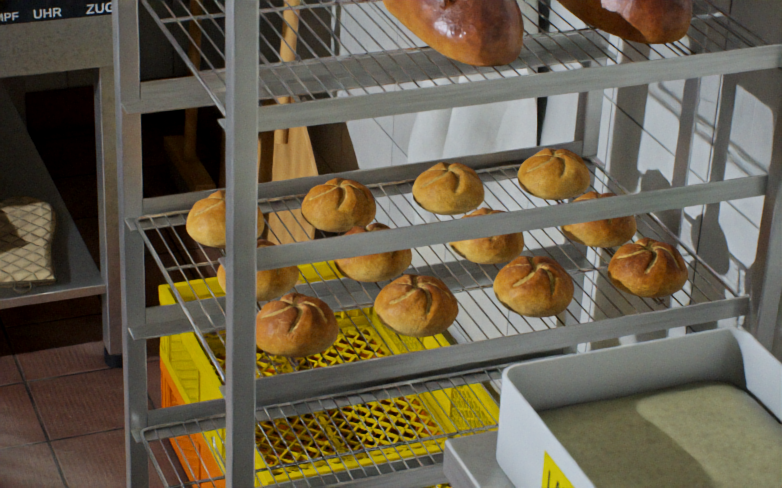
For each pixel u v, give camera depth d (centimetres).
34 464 326.8
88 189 418.2
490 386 304.1
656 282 210.2
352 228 214.8
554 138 268.7
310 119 179.3
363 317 341.8
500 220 192.9
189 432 238.8
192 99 219.1
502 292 207.3
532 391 179.0
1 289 342.9
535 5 263.9
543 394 179.7
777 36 211.1
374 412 317.5
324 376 193.8
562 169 231.6
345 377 194.8
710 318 209.6
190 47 402.2
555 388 179.9
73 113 443.4
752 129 218.7
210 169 429.5
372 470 256.4
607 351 180.1
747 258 223.7
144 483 243.5
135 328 231.5
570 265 250.2
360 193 222.8
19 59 316.7
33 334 364.0
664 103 237.3
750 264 223.3
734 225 225.4
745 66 195.3
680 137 224.1
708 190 201.1
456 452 181.5
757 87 216.4
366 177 234.4
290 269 208.4
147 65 445.5
